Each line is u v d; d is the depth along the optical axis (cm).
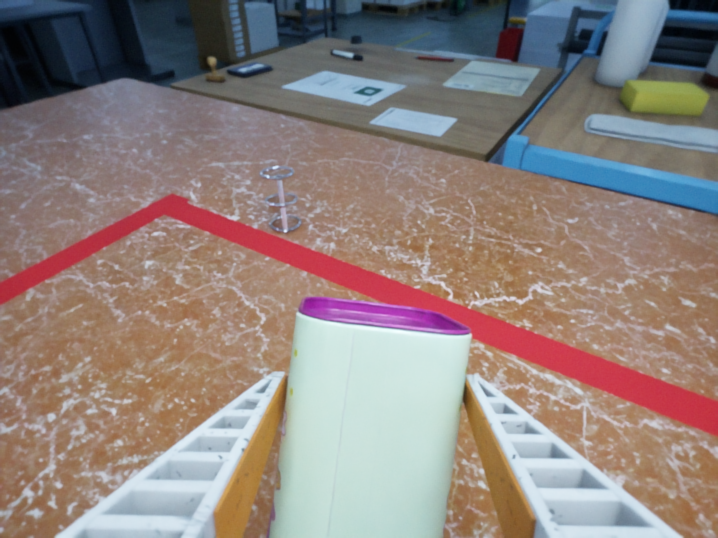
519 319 38.9
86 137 70.7
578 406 31.9
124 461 28.4
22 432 30.0
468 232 49.8
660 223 51.6
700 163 69.0
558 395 32.7
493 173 61.6
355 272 43.9
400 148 68.1
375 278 43.2
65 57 368.9
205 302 40.3
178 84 127.8
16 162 63.2
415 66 145.7
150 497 10.2
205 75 129.9
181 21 649.8
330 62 149.0
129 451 29.0
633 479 27.8
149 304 40.1
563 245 47.9
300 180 59.5
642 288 42.3
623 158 70.3
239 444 12.0
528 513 9.7
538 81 132.9
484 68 143.5
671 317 39.2
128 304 40.1
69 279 42.8
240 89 124.4
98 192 56.5
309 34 473.8
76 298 40.6
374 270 44.2
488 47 532.1
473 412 15.1
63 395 32.4
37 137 70.5
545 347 36.3
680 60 167.1
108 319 38.5
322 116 107.7
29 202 54.3
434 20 676.4
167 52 500.4
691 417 31.3
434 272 44.0
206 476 11.5
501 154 215.4
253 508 26.2
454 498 26.8
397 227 50.5
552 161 71.4
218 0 390.9
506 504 11.2
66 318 38.6
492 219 52.0
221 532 9.9
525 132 78.8
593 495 10.1
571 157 70.5
